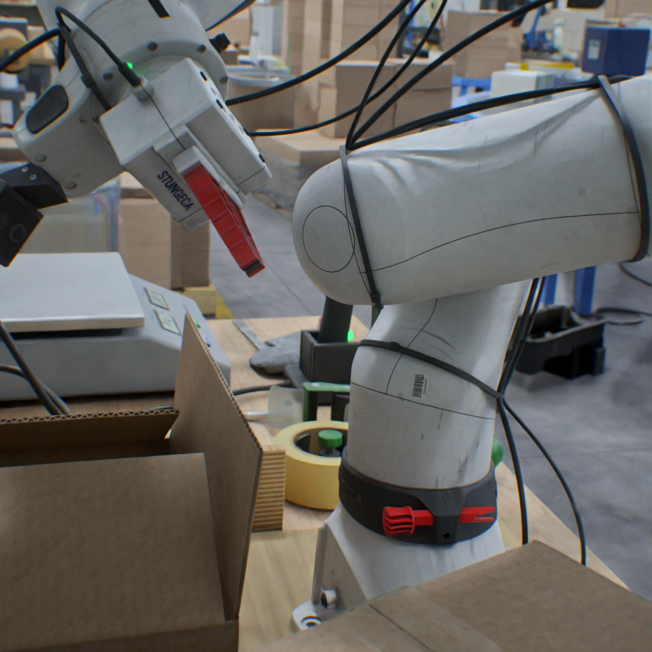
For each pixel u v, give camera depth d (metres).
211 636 0.680
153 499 0.712
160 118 0.604
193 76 0.608
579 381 4.119
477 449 0.797
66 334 1.292
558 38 9.702
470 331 0.792
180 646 0.676
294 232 0.717
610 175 0.639
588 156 0.646
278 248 5.913
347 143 0.701
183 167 0.600
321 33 9.726
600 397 3.968
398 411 0.776
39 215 0.687
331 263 0.690
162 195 0.633
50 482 0.702
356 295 0.699
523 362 3.940
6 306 1.294
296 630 0.851
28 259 1.505
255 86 7.541
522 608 0.501
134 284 1.525
